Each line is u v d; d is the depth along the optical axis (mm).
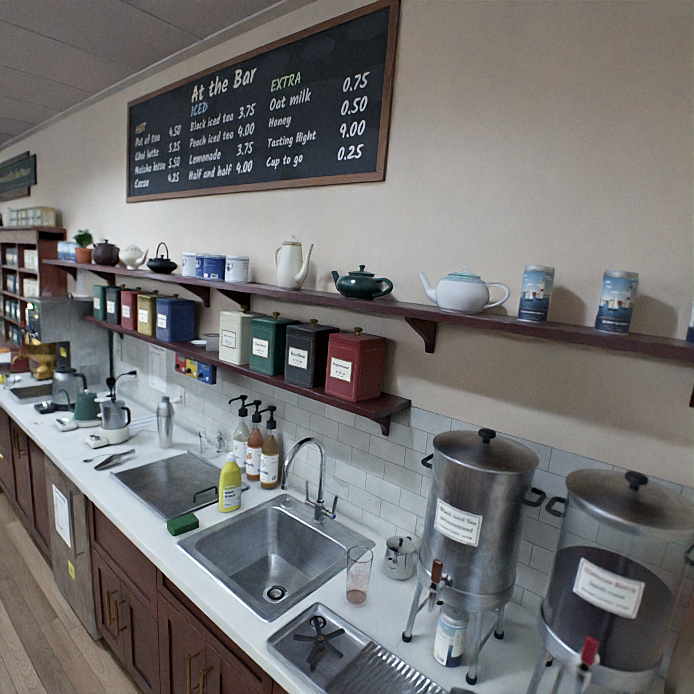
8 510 2941
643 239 993
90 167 2921
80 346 2719
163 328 2077
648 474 1028
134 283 2633
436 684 958
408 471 1466
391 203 1424
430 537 1026
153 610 1502
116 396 2627
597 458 1099
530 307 1053
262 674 1107
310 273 1684
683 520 743
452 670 1026
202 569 1307
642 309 1008
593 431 1100
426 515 1059
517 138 1152
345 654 1047
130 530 1460
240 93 1840
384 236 1453
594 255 1063
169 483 1770
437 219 1325
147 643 1592
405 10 1323
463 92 1233
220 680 1258
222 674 1240
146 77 2334
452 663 1028
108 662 1900
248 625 1114
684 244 944
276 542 1698
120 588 1684
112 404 2169
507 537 948
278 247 1626
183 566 1312
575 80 1048
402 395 1466
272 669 1008
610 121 1011
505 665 1048
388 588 1295
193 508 1607
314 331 1448
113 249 2564
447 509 973
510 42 1136
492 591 969
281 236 1769
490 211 1219
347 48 1465
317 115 1578
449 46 1245
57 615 2124
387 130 1392
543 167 1118
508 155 1172
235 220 1950
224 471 1597
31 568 2423
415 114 1337
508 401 1237
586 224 1068
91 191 2940
